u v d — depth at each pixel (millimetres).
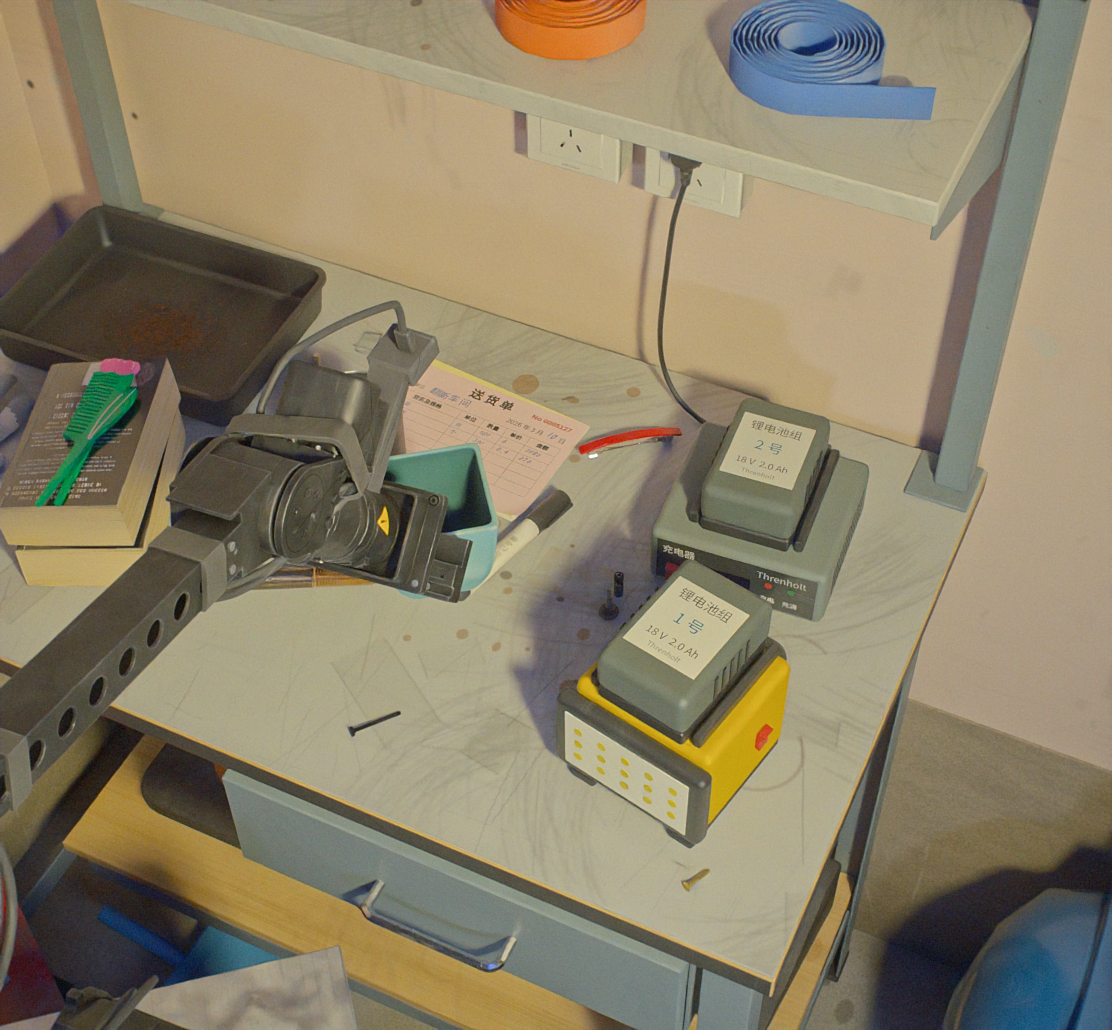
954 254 1408
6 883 892
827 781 1315
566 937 1329
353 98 1580
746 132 1108
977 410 1437
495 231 1618
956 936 2088
